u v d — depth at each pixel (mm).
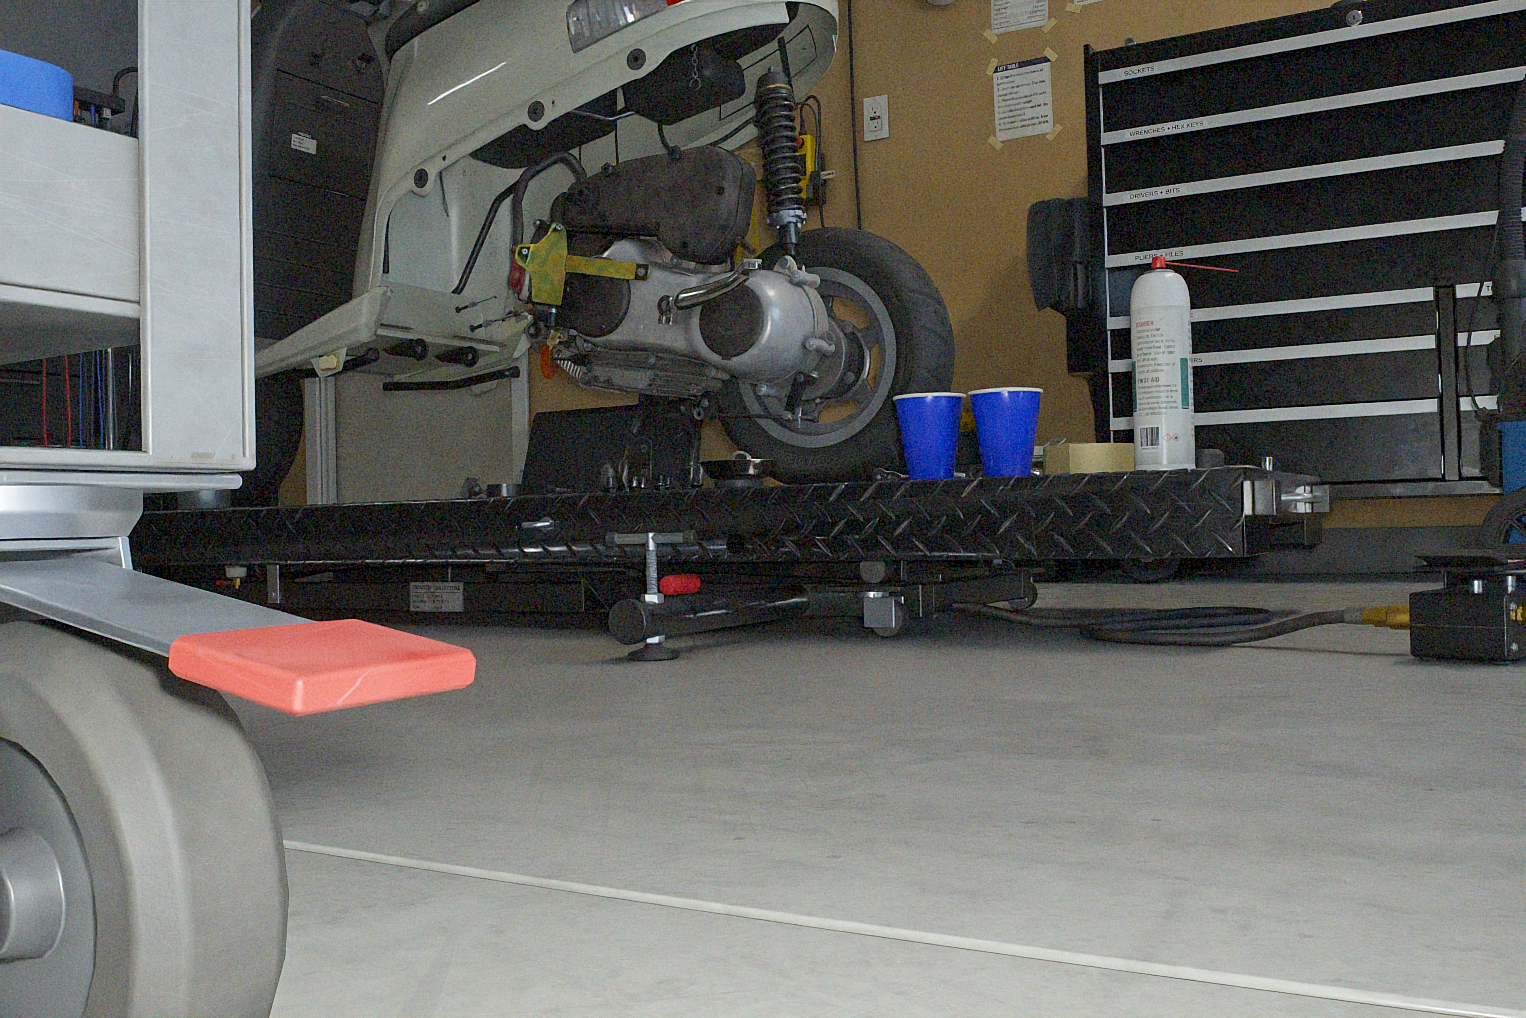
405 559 1929
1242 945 435
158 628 265
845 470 2044
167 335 318
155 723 280
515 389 4071
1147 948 435
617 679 1247
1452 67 2384
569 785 738
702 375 2082
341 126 2723
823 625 1837
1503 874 507
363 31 2752
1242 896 490
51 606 277
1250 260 2562
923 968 422
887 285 2006
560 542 1788
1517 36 2331
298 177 2644
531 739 903
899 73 3453
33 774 299
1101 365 2707
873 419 2027
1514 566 1193
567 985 414
